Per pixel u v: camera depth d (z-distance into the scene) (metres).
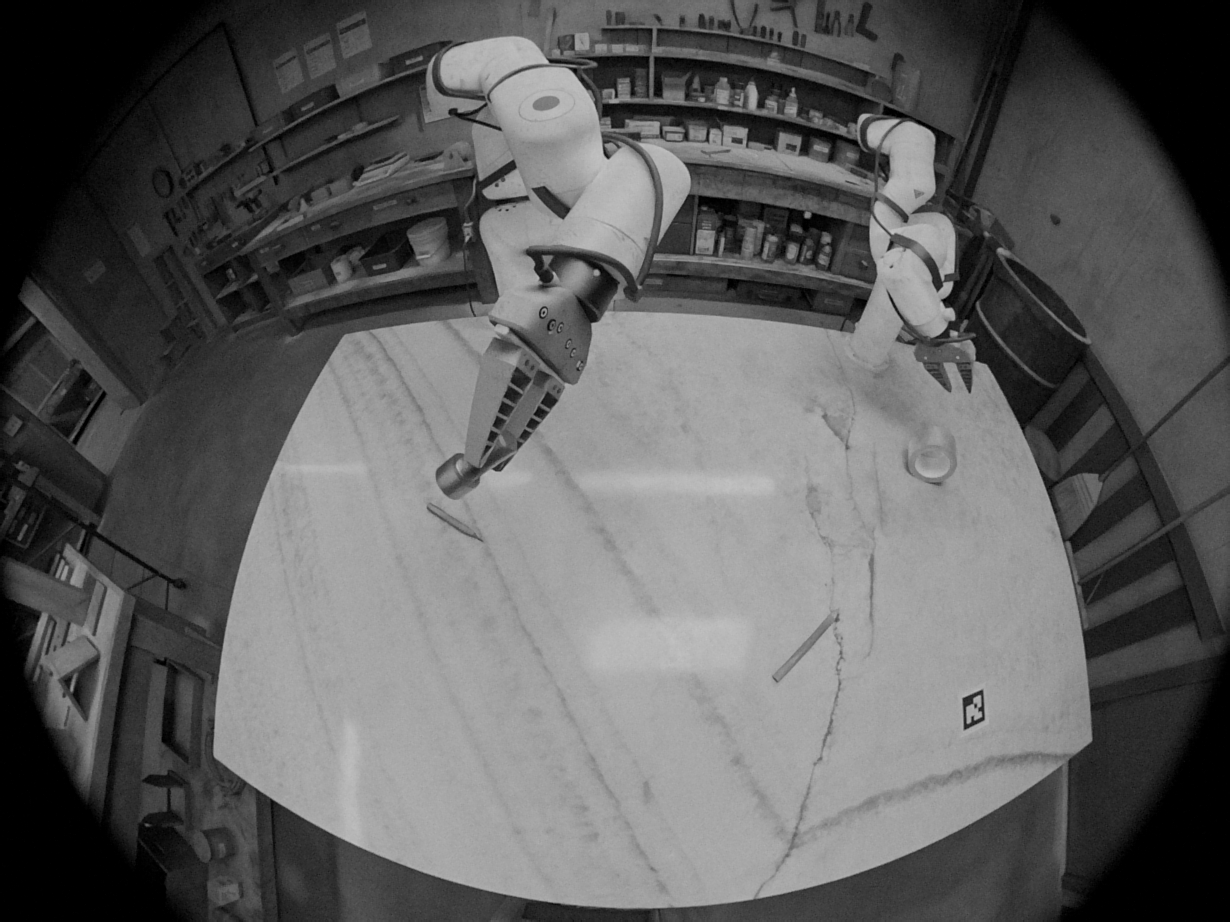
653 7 1.045
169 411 1.970
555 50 1.147
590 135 0.238
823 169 1.520
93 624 0.309
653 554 0.611
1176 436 0.443
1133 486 0.676
